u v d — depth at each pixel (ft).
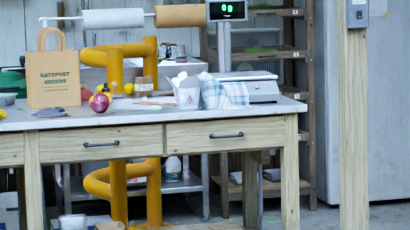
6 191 22.065
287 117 14.672
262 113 14.479
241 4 15.660
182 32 22.165
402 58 20.976
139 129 14.234
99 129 14.119
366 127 13.815
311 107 20.851
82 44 21.754
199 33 21.772
